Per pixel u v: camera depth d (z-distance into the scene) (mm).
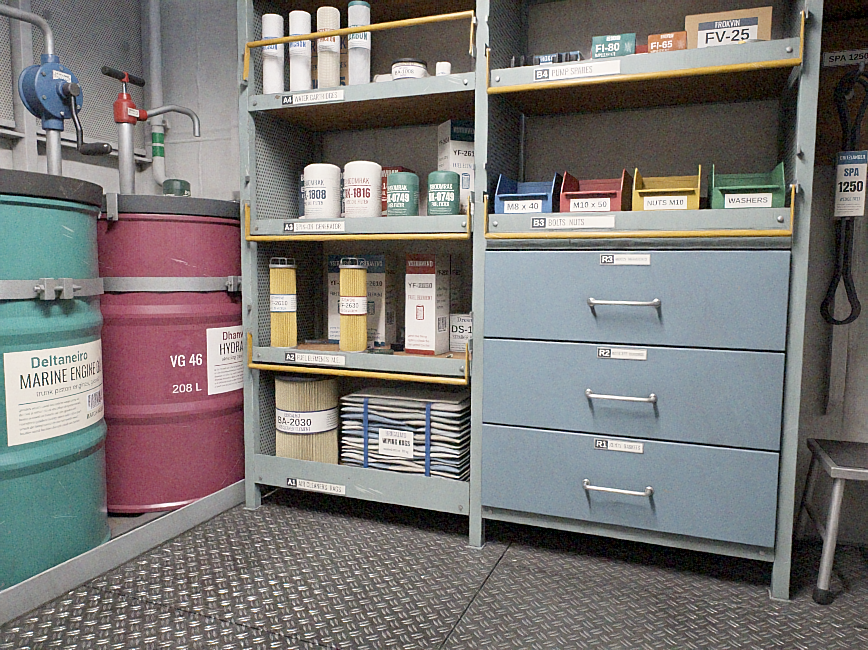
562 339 1618
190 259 1940
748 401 1475
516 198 1666
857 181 1518
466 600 1490
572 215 1603
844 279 1584
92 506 1630
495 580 1587
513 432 1683
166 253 1903
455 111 1963
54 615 1412
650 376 1549
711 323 1491
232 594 1508
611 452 1596
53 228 1480
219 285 2009
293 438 1989
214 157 2489
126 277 1876
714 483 1515
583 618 1418
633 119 1930
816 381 1809
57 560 1524
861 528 1797
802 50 1400
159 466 1946
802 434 1832
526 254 1634
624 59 1531
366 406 1916
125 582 1561
